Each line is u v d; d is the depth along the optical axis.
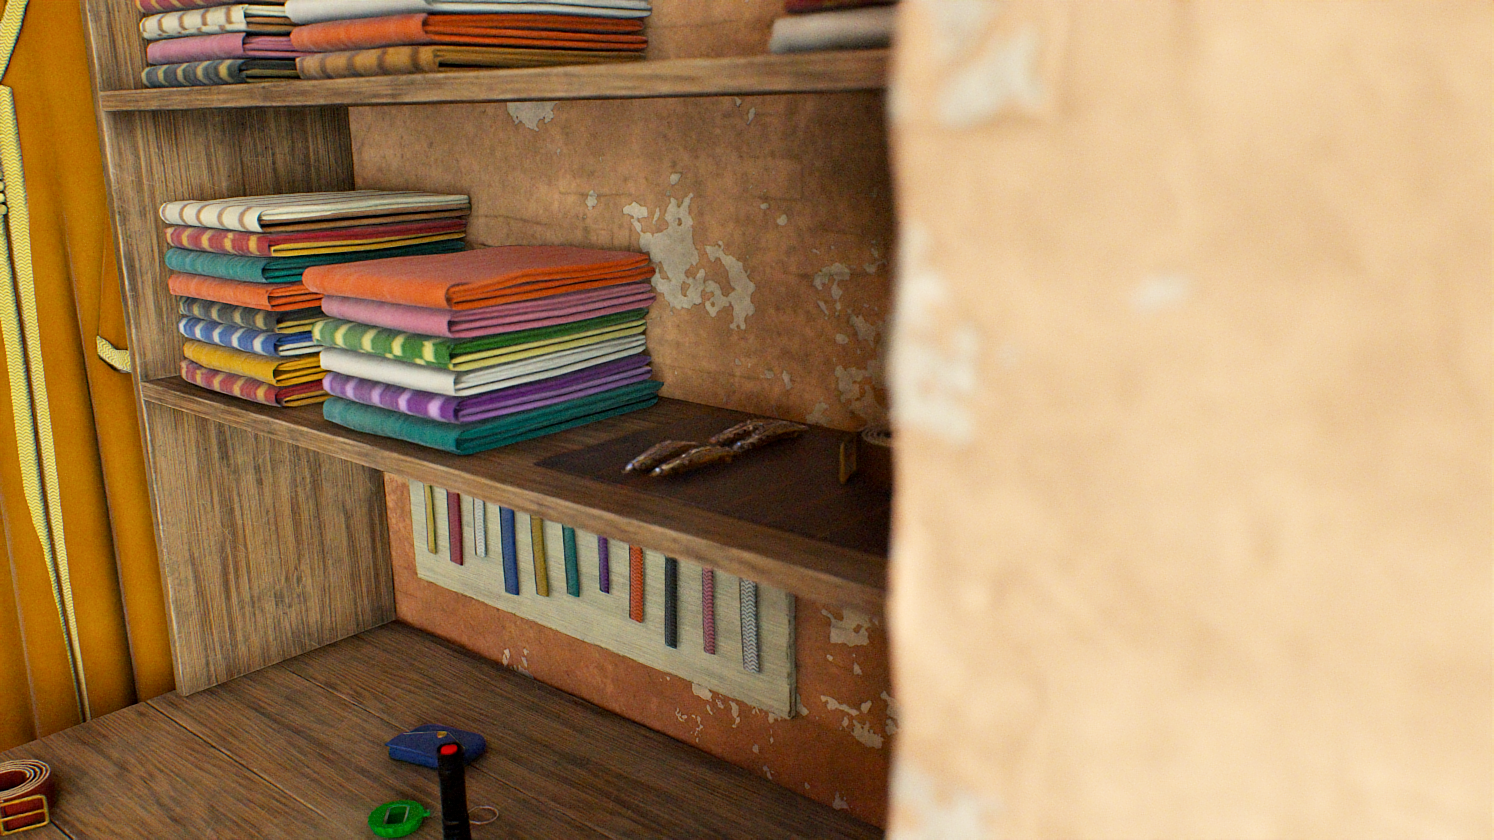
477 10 1.002
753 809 1.215
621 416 1.181
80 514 1.554
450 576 1.563
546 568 1.430
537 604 1.455
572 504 0.926
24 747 1.366
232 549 1.495
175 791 1.270
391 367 1.089
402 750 1.310
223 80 1.175
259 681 1.512
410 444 1.098
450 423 1.072
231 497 1.484
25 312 1.509
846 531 0.845
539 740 1.356
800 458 1.021
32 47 1.453
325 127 1.509
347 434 1.137
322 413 1.219
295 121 1.479
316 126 1.500
